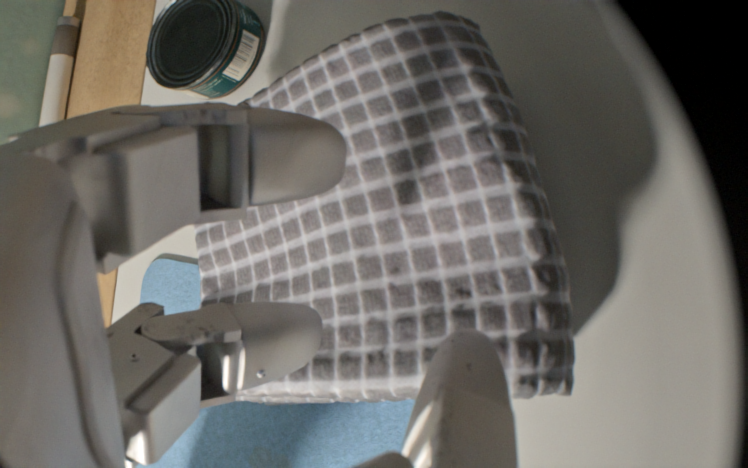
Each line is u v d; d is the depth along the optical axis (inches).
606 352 4.05
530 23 3.39
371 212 5.24
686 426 2.59
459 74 3.61
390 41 4.16
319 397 6.22
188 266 12.06
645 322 3.29
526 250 3.57
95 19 13.90
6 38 15.44
